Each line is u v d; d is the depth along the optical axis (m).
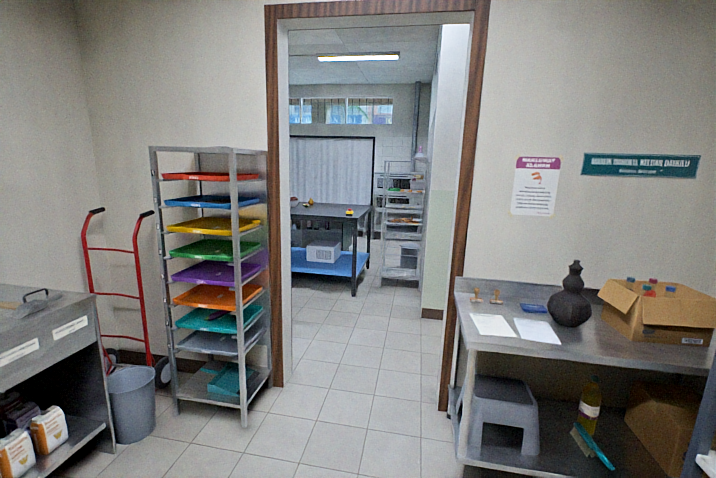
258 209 2.063
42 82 1.889
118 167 2.200
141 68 2.035
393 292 4.065
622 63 1.606
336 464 1.739
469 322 1.583
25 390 1.775
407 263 4.772
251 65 1.916
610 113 1.656
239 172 2.036
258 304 2.198
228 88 1.966
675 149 1.639
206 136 2.050
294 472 1.687
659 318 1.388
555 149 1.731
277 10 1.820
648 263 1.762
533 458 1.565
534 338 1.450
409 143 7.058
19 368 1.305
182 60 1.981
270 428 1.959
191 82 1.998
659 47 1.569
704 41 1.535
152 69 2.024
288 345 2.355
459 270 1.931
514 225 1.841
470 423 1.628
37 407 1.597
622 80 1.620
